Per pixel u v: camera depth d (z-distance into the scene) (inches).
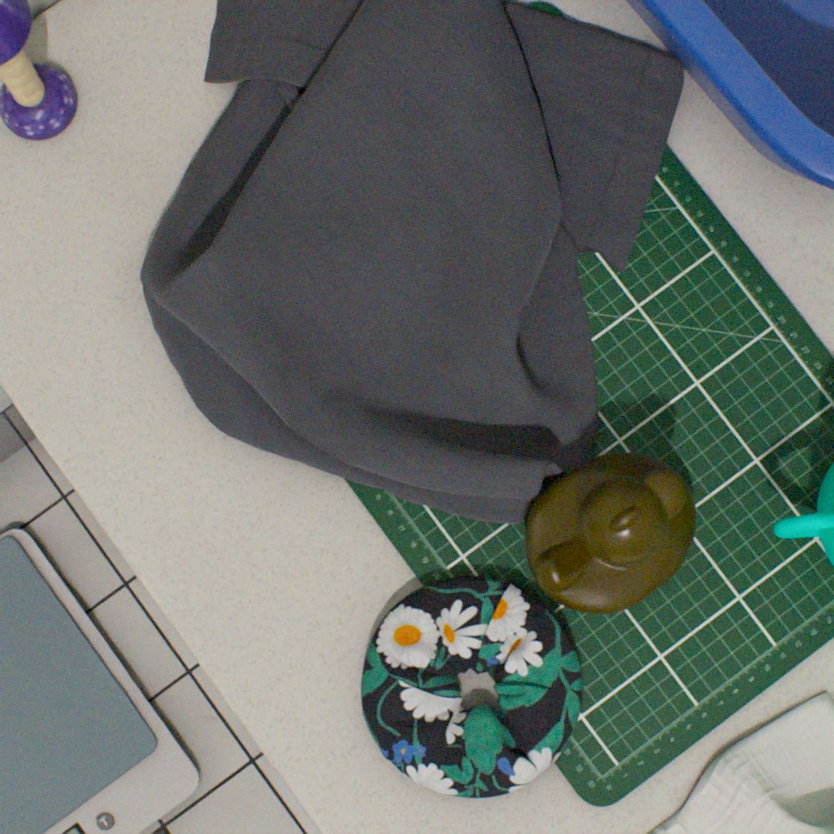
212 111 38.80
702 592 37.09
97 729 67.08
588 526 34.35
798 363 37.71
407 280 37.40
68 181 38.64
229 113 38.27
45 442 37.89
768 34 38.68
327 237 37.09
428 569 37.25
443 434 37.11
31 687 67.32
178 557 37.51
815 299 38.03
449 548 37.30
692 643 36.95
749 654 36.90
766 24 38.71
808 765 36.57
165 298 36.20
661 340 37.82
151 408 37.94
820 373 37.67
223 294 35.86
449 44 37.52
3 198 38.61
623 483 34.39
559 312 37.78
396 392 37.37
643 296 37.95
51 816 66.67
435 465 35.85
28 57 39.03
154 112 38.82
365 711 36.53
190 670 68.48
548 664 36.12
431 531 37.35
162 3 39.15
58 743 67.03
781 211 38.30
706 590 37.10
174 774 67.08
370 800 36.77
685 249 38.07
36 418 37.95
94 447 37.85
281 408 36.37
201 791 67.88
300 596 37.36
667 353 37.78
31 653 67.50
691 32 32.74
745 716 36.88
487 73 37.32
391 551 37.45
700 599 37.07
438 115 37.44
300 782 36.84
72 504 69.42
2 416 64.29
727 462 37.45
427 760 36.02
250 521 37.58
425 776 36.19
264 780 67.89
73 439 37.88
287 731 36.99
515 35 38.61
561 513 35.73
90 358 38.11
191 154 38.67
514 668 36.12
